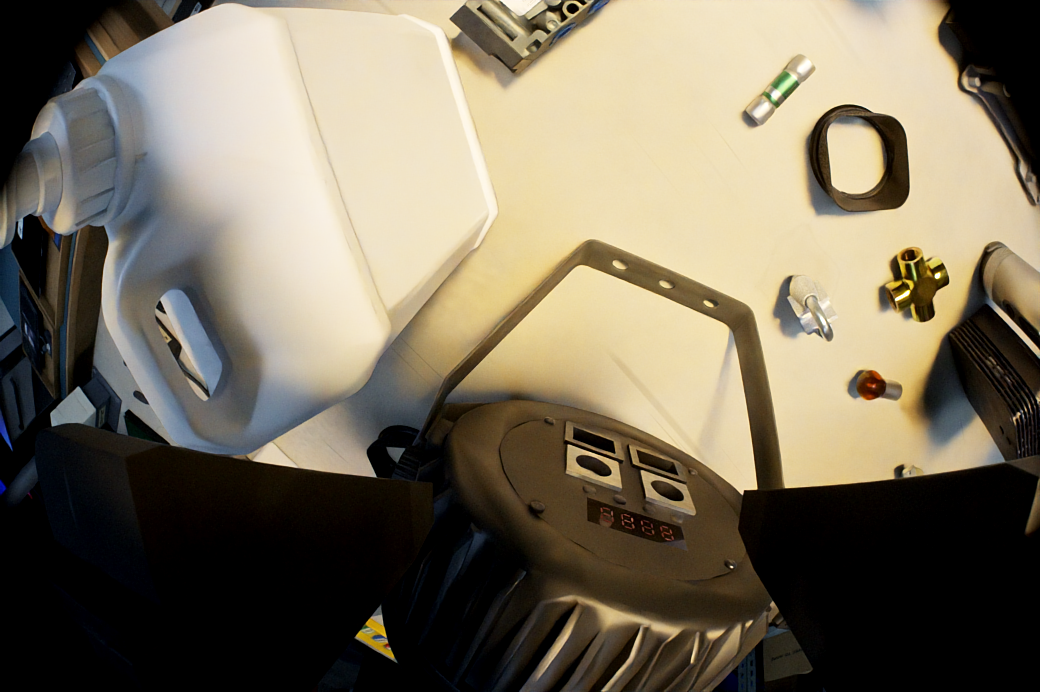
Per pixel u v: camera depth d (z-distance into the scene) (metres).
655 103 0.250
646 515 0.196
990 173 0.200
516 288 0.331
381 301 0.161
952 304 0.258
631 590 0.145
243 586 0.050
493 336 0.258
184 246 0.120
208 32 0.098
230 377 0.150
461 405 0.277
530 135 0.275
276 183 0.126
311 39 0.130
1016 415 0.178
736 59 0.224
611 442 0.257
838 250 0.267
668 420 0.362
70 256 0.351
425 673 0.167
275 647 0.054
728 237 0.282
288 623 0.057
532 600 0.145
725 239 0.283
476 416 0.232
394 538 0.089
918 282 0.241
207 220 0.119
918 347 0.283
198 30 0.097
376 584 0.082
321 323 0.149
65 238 0.323
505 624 0.150
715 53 0.225
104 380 0.533
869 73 0.202
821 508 0.067
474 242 0.282
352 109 0.155
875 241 0.256
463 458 0.191
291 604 0.059
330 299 0.147
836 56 0.204
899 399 0.308
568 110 0.263
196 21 0.098
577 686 0.144
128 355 0.112
